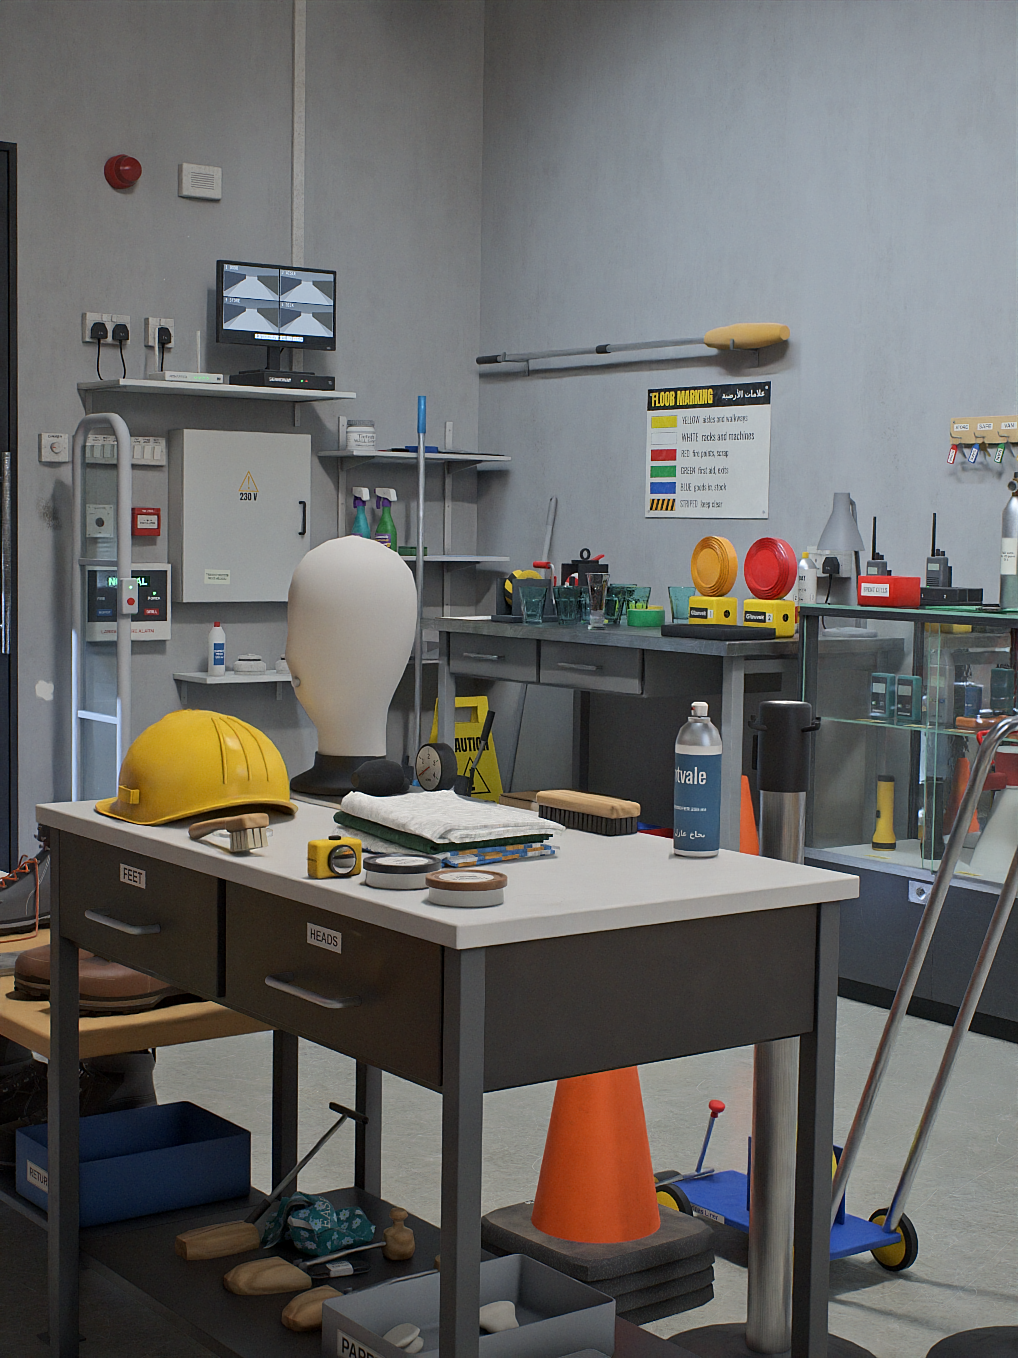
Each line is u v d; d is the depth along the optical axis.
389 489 6.863
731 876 2.319
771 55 6.045
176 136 6.523
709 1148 4.002
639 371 6.568
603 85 6.667
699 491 6.352
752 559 5.583
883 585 5.153
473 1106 2.057
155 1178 3.122
